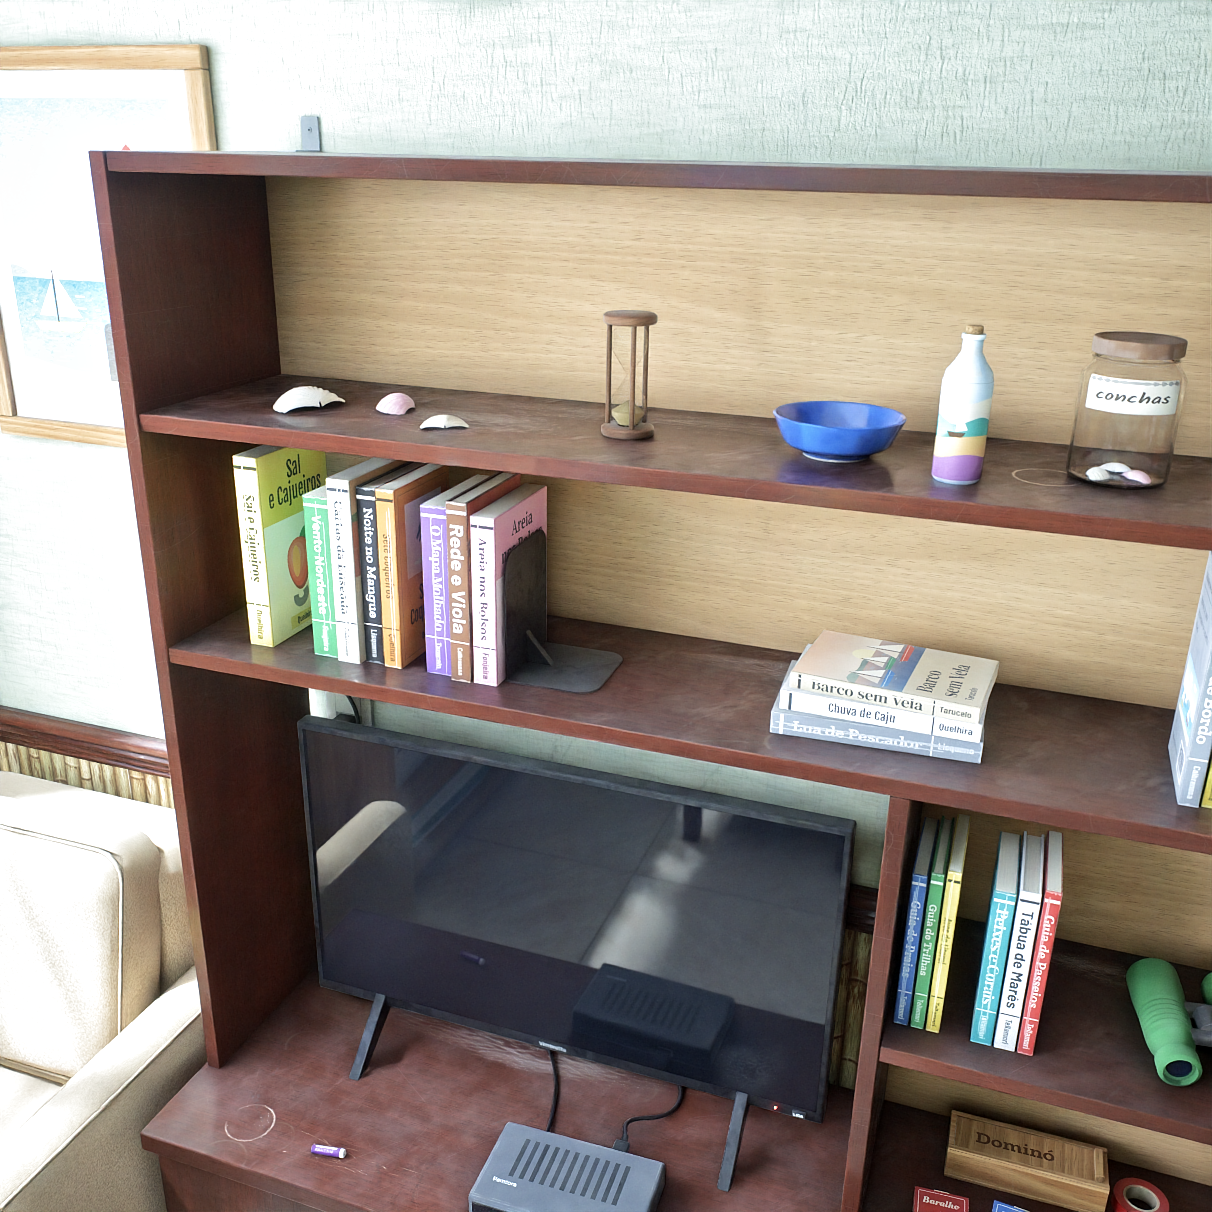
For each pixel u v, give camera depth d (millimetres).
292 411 1334
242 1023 1677
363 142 1436
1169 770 1173
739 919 1420
